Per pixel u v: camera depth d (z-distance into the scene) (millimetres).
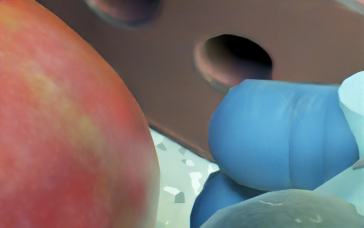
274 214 62
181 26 175
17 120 102
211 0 169
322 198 64
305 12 166
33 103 104
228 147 110
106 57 184
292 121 109
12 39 108
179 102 188
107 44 182
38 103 105
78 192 104
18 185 99
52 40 113
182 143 195
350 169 71
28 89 105
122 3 181
